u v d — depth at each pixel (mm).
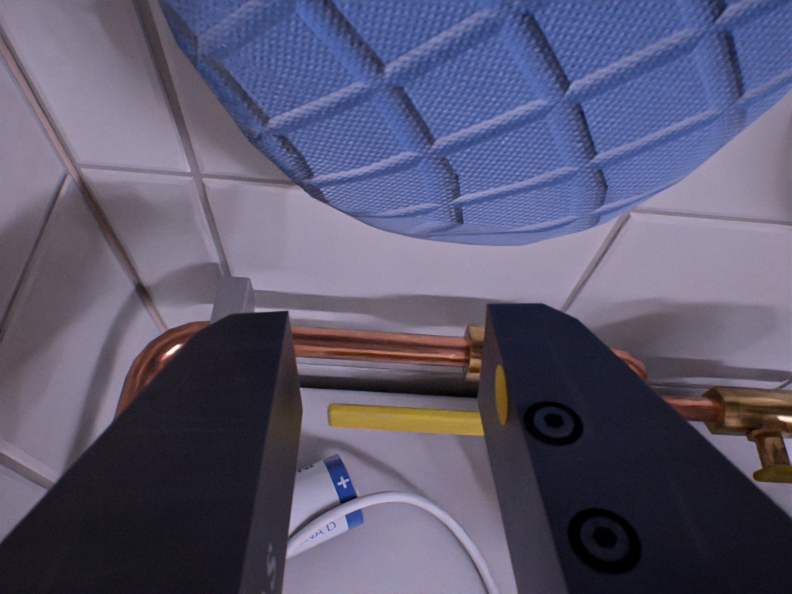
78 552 67
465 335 234
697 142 115
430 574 281
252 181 202
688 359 310
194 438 81
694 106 107
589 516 71
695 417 272
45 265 184
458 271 244
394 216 138
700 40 94
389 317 279
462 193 128
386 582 277
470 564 285
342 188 130
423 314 276
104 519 71
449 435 316
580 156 117
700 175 192
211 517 71
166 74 165
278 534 87
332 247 231
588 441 80
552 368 92
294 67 101
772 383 334
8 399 169
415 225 142
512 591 280
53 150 184
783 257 230
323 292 261
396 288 256
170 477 76
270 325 101
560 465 77
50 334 190
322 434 310
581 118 109
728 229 215
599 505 72
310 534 253
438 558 285
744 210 206
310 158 122
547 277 246
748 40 95
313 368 332
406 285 254
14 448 174
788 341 290
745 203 203
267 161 191
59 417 199
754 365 314
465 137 113
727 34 94
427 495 299
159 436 81
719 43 95
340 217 215
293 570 276
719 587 64
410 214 136
